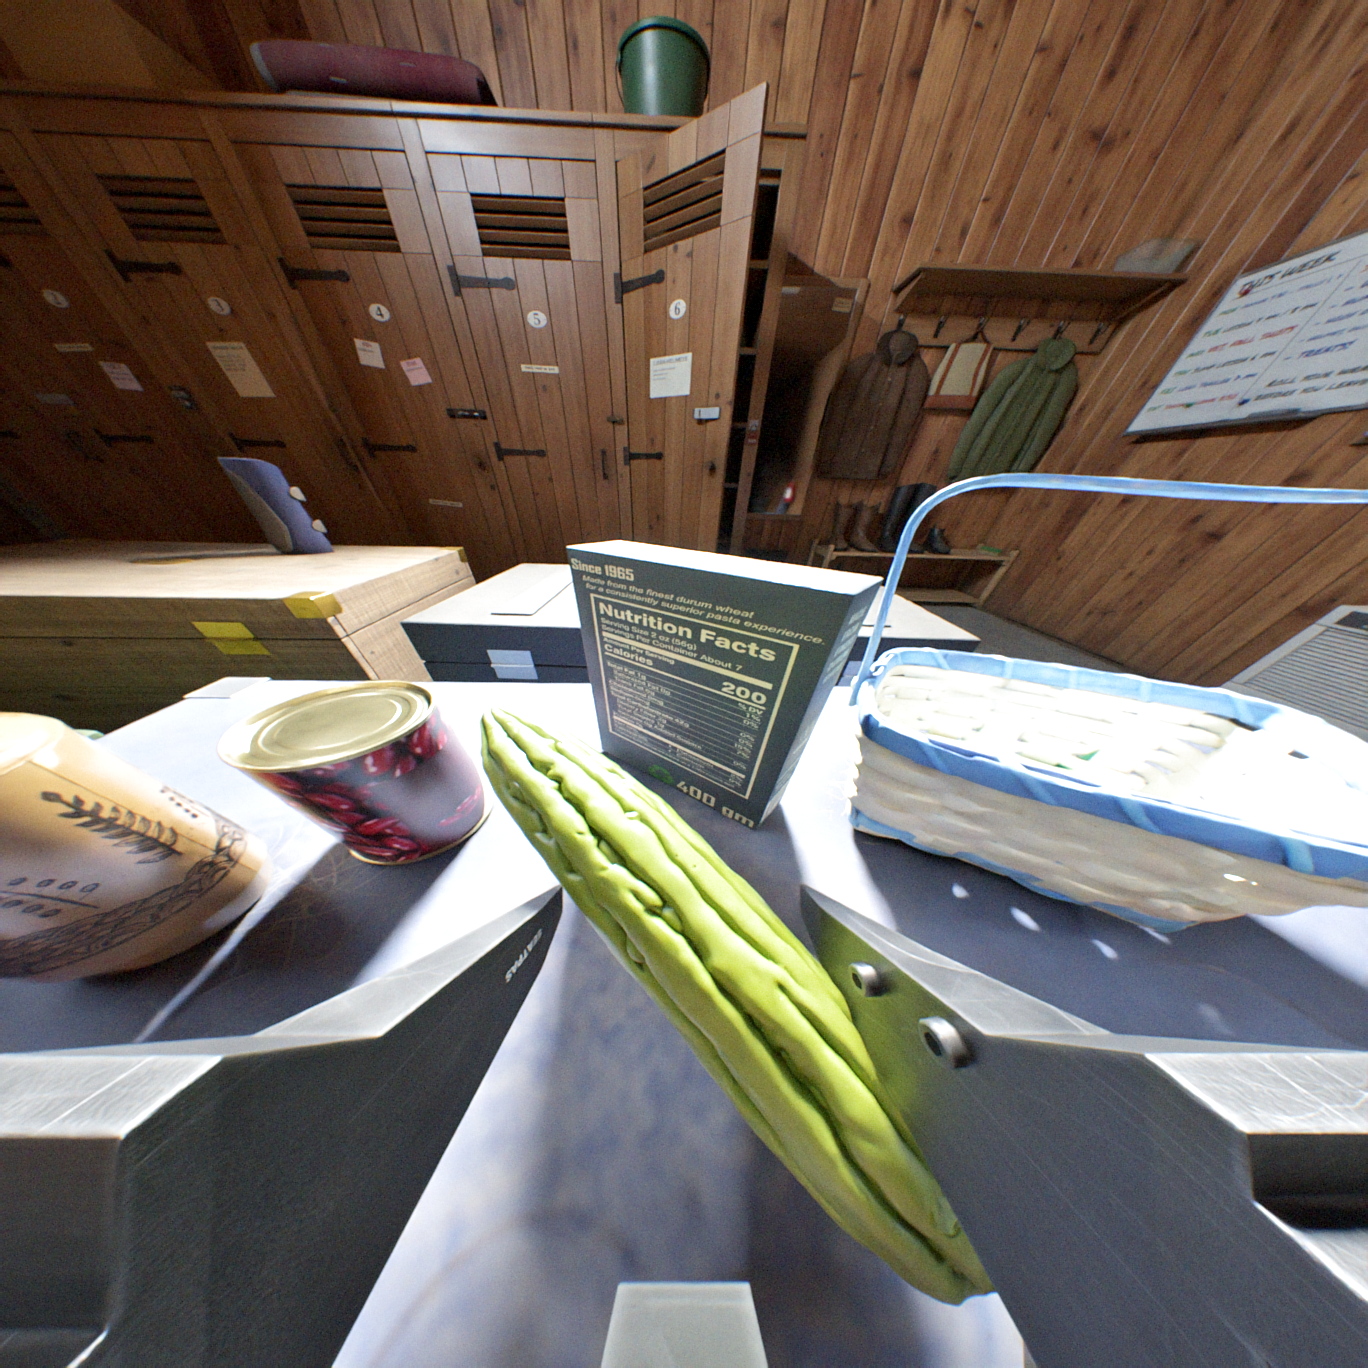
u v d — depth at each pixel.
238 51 1.316
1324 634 0.997
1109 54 1.321
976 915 0.184
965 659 0.245
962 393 1.935
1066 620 1.986
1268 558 1.315
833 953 0.081
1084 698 0.226
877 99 1.382
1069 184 1.515
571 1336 0.091
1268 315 1.329
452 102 1.127
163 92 1.075
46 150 1.151
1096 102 1.386
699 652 0.163
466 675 0.654
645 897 0.081
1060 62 1.331
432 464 1.751
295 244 1.282
